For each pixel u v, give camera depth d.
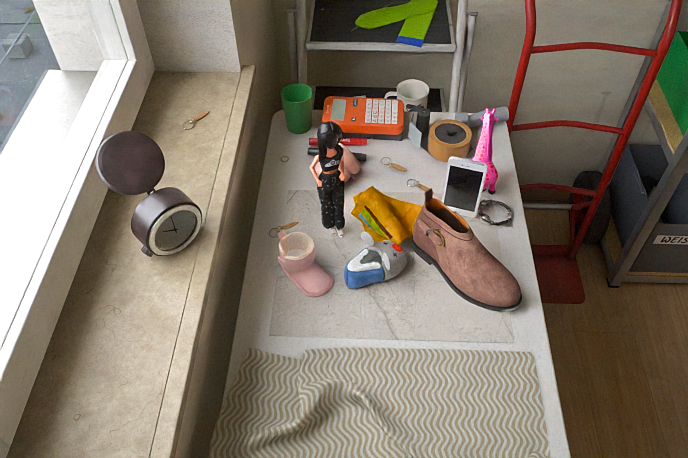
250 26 1.507
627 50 1.558
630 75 1.958
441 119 1.576
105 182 0.991
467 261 1.187
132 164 1.009
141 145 1.022
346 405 1.081
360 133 1.516
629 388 1.888
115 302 1.011
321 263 1.286
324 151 1.147
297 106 1.469
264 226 1.353
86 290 1.026
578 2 1.775
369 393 1.097
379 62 1.963
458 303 1.220
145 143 1.026
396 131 1.501
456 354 1.148
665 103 1.831
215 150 1.242
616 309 2.072
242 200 1.470
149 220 0.995
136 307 1.004
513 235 1.331
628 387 1.890
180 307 1.004
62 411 0.890
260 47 1.658
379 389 1.105
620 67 1.937
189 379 0.937
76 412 0.889
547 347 1.157
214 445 1.042
